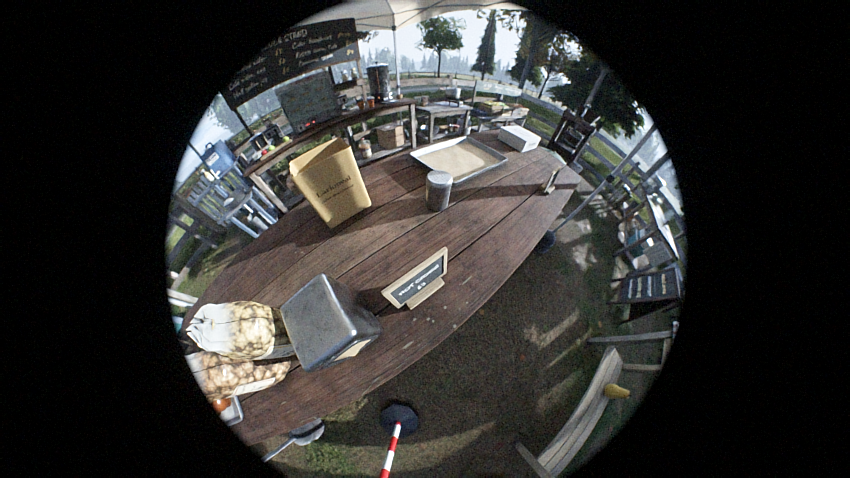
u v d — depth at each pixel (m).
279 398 0.192
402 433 0.675
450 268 0.363
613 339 0.680
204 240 1.118
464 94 5.214
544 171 0.605
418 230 0.411
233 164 0.731
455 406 0.828
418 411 0.807
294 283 0.334
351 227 0.416
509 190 0.504
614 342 0.660
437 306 0.322
